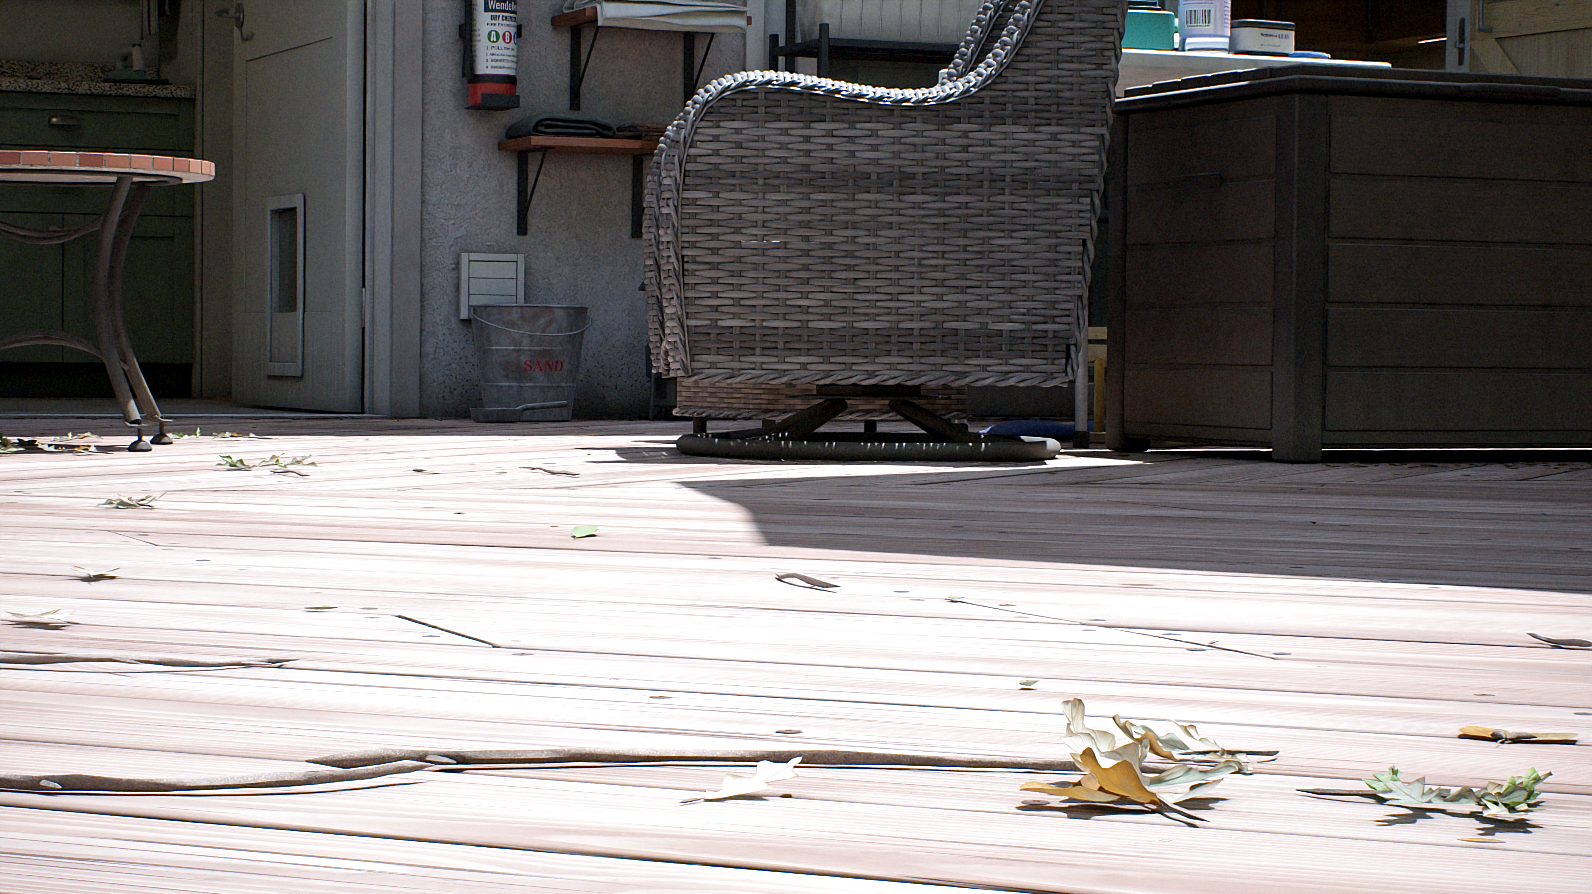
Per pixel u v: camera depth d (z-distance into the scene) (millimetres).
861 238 4793
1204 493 3913
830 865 1089
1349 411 4988
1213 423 5163
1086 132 4820
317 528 2991
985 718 1527
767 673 1725
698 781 1298
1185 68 5645
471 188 7261
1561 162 5128
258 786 1242
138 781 1237
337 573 2420
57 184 5272
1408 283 5022
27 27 9603
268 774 1243
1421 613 2174
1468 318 5069
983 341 4820
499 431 6265
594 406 7395
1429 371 5048
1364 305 4997
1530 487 4185
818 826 1177
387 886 1041
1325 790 1267
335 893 1027
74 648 1815
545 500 3571
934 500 3673
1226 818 1212
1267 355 5011
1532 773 1252
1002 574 2490
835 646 1880
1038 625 2036
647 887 1044
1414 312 5029
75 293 9119
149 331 9214
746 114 4776
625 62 7396
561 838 1142
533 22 7305
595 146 7121
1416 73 5020
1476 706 1602
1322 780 1318
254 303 8072
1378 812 1233
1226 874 1079
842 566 2563
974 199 4806
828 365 4798
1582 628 2056
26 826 1158
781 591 2293
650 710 1551
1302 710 1576
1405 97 5066
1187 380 5238
